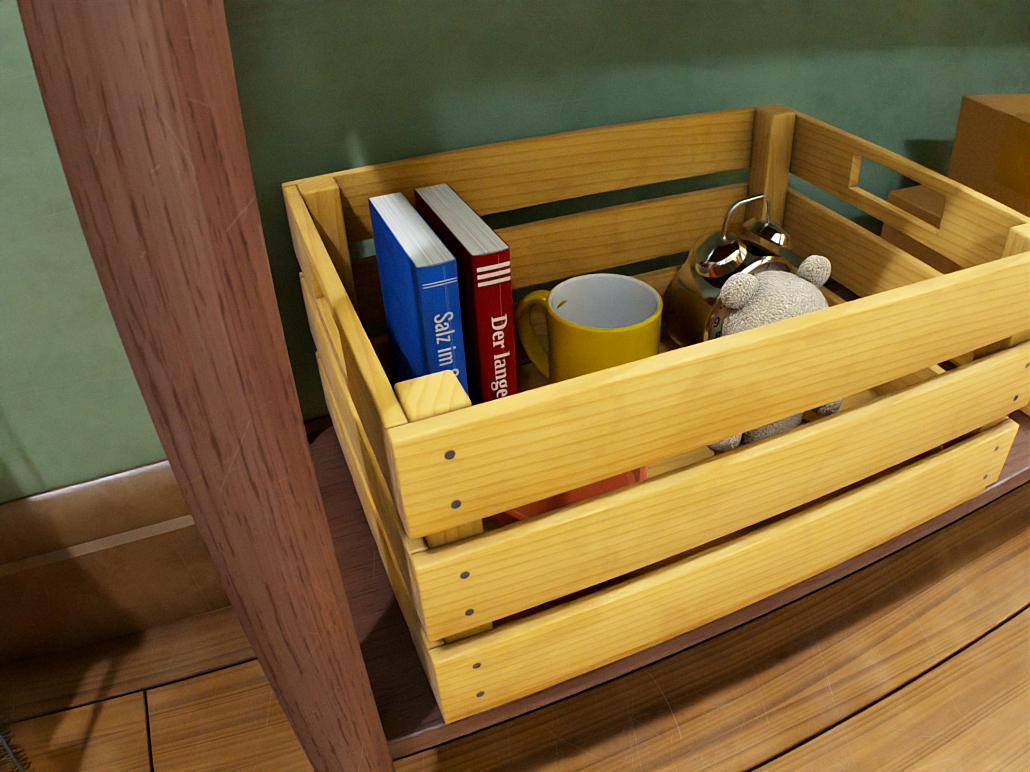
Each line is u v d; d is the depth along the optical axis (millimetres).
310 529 271
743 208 638
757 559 403
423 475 282
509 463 295
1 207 471
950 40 708
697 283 546
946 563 702
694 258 533
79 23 160
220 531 256
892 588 685
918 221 497
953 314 361
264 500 256
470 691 367
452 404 283
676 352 308
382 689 408
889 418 385
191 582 675
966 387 403
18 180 467
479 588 327
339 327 343
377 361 312
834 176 559
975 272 357
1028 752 526
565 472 310
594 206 657
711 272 526
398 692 406
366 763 367
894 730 564
